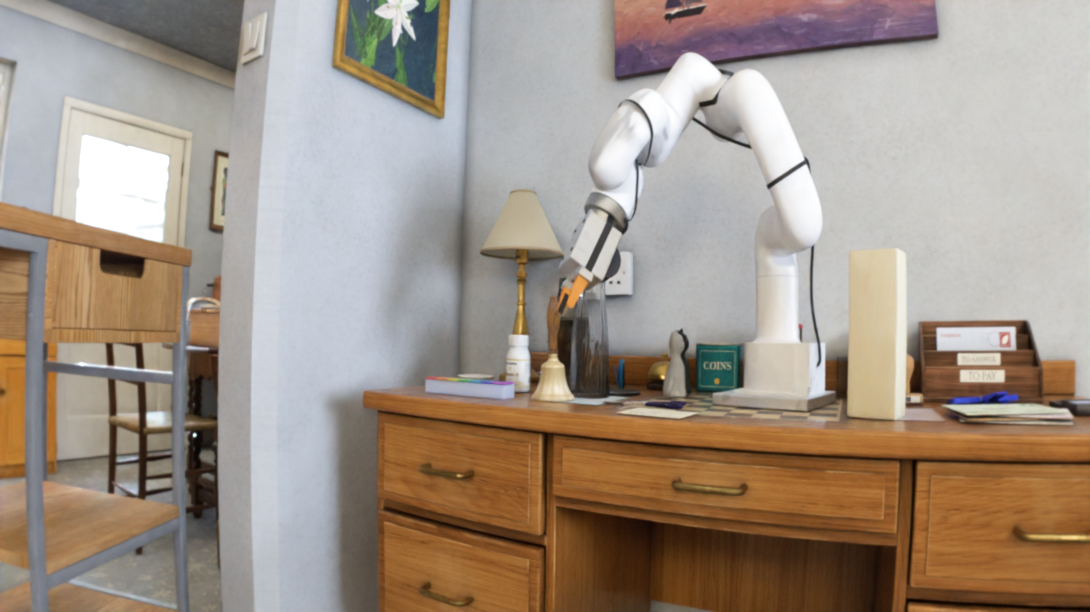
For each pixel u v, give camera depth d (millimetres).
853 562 1203
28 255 877
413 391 1190
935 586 689
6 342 2859
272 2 1244
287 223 1236
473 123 1816
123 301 1086
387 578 1130
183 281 1309
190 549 2356
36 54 3252
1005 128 1130
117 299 1067
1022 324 1053
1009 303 1113
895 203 1244
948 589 681
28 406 838
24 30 3165
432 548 1080
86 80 3589
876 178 1267
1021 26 1115
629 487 906
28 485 829
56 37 3370
